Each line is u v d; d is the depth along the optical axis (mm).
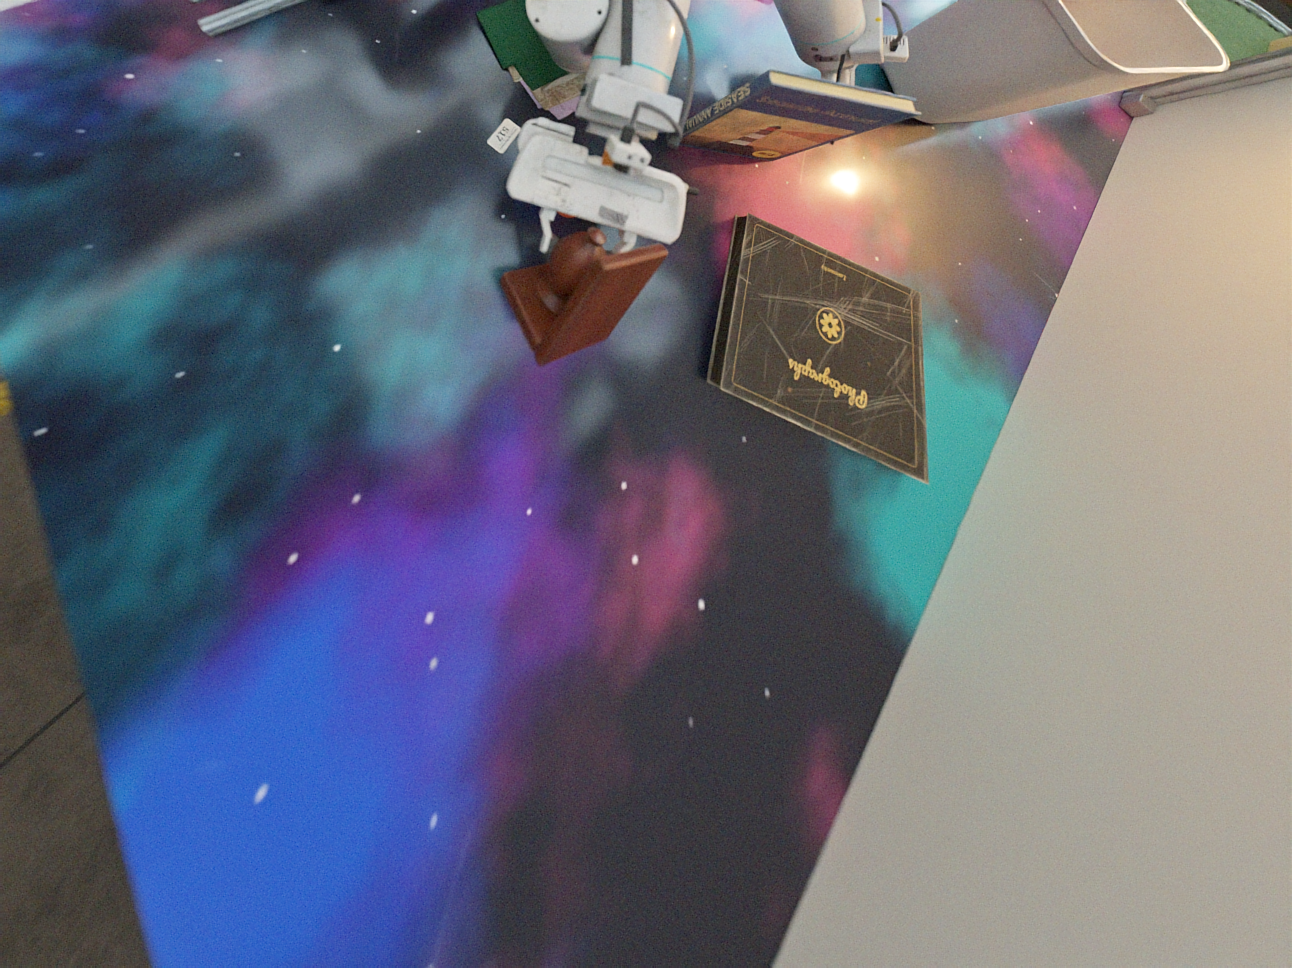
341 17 672
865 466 554
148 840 336
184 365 459
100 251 486
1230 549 404
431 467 465
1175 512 444
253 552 412
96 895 734
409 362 501
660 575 466
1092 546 460
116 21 598
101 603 380
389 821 363
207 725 364
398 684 396
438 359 508
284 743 369
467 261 560
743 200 680
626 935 363
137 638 376
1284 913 275
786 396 538
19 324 446
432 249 558
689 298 598
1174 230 694
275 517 425
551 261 433
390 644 405
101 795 776
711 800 405
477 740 391
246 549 412
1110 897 311
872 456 529
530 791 385
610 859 378
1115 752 355
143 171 528
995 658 437
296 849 348
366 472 453
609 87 427
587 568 456
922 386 579
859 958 350
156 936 320
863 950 352
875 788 416
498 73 687
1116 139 928
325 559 420
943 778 397
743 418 548
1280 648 349
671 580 466
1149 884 306
